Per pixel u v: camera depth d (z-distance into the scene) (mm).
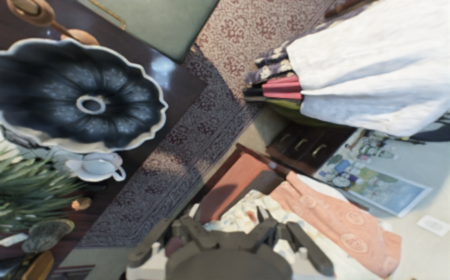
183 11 473
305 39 617
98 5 312
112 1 410
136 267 98
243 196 874
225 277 63
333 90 460
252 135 1304
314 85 506
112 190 451
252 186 870
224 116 1126
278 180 925
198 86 418
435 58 339
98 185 393
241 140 1283
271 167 888
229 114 1134
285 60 719
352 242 492
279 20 984
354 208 581
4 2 251
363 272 448
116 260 1328
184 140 1089
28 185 279
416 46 355
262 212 171
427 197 797
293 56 618
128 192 1097
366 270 454
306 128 1133
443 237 701
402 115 408
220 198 995
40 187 292
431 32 350
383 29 405
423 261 702
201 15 497
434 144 887
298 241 119
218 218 935
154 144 440
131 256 101
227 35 910
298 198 657
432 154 870
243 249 101
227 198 948
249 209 745
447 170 800
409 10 379
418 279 686
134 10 432
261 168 899
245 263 71
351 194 1029
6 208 285
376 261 468
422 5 365
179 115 431
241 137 1270
